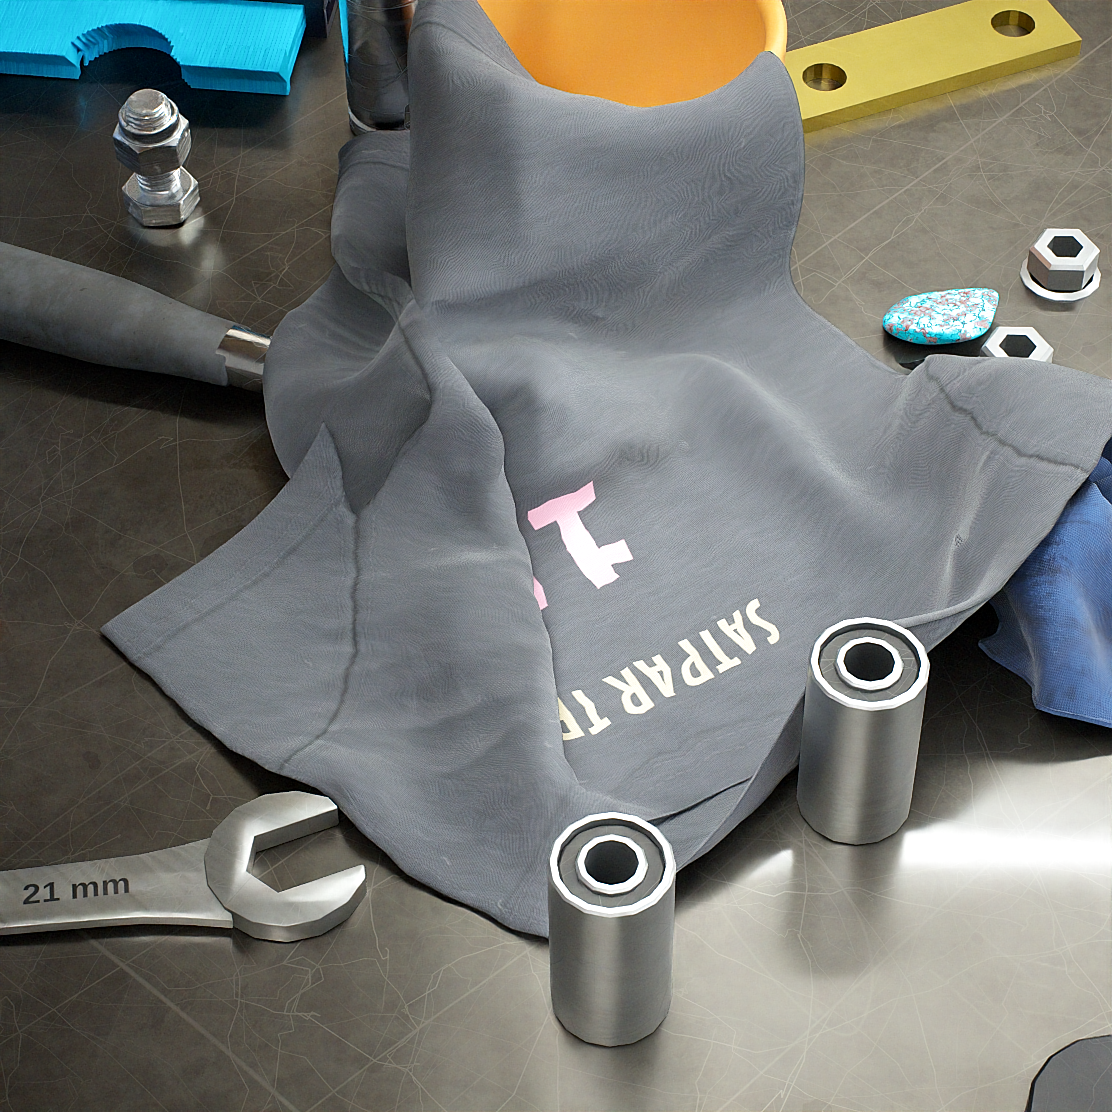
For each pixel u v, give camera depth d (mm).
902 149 1008
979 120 1018
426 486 871
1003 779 816
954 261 967
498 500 864
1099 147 1007
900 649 769
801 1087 747
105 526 888
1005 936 779
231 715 832
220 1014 765
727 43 942
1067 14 1060
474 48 897
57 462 908
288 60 1028
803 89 1021
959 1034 758
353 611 850
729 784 812
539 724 803
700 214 891
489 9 939
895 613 850
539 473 869
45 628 860
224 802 814
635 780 814
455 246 868
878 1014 762
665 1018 762
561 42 965
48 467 906
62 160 1010
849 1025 760
